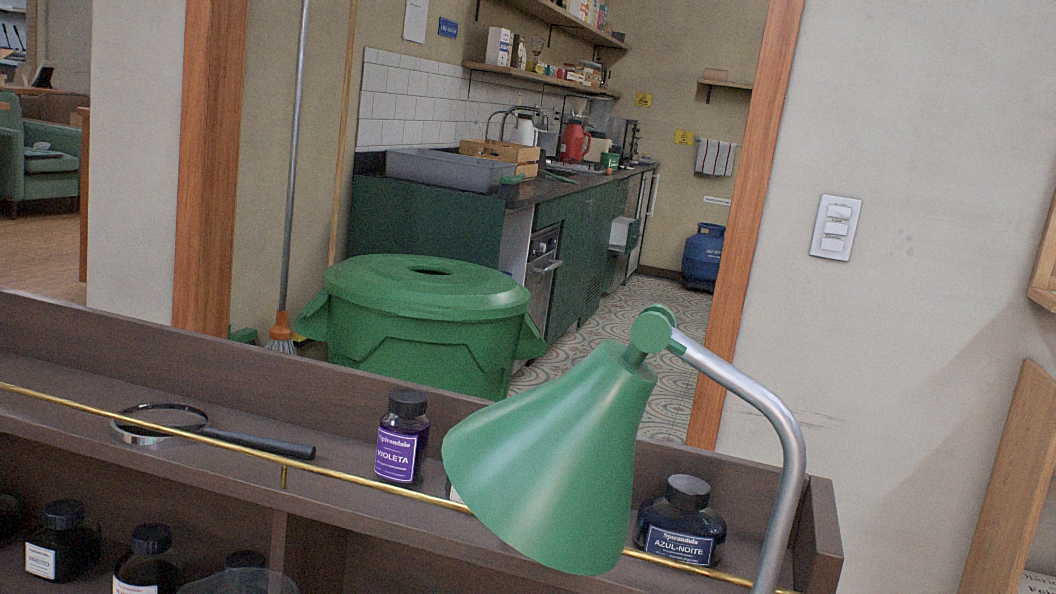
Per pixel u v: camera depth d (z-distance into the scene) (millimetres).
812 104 1626
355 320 2243
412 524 628
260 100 2513
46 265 4727
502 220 3019
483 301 2262
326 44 2808
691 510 617
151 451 683
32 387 771
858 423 1713
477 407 722
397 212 3119
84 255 4472
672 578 605
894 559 1743
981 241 1592
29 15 8605
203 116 1963
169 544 764
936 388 1661
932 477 1694
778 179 1667
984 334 1620
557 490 435
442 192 3058
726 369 441
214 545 823
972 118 1558
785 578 627
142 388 804
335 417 761
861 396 1701
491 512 434
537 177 4039
